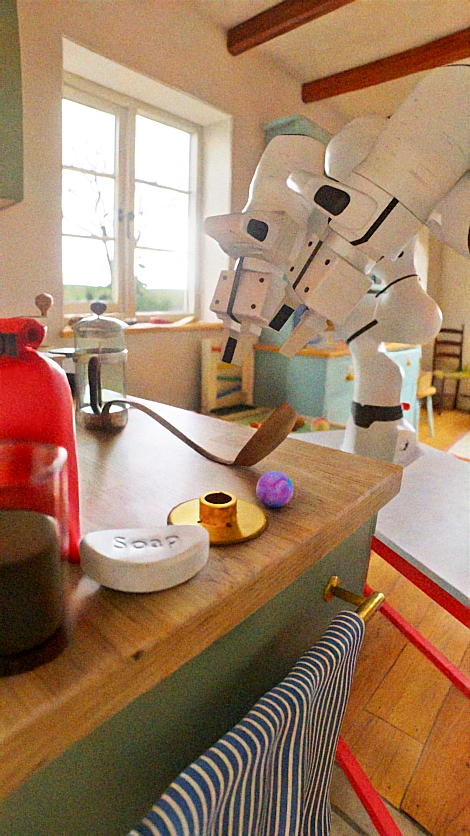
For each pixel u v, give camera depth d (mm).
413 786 935
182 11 1672
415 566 616
